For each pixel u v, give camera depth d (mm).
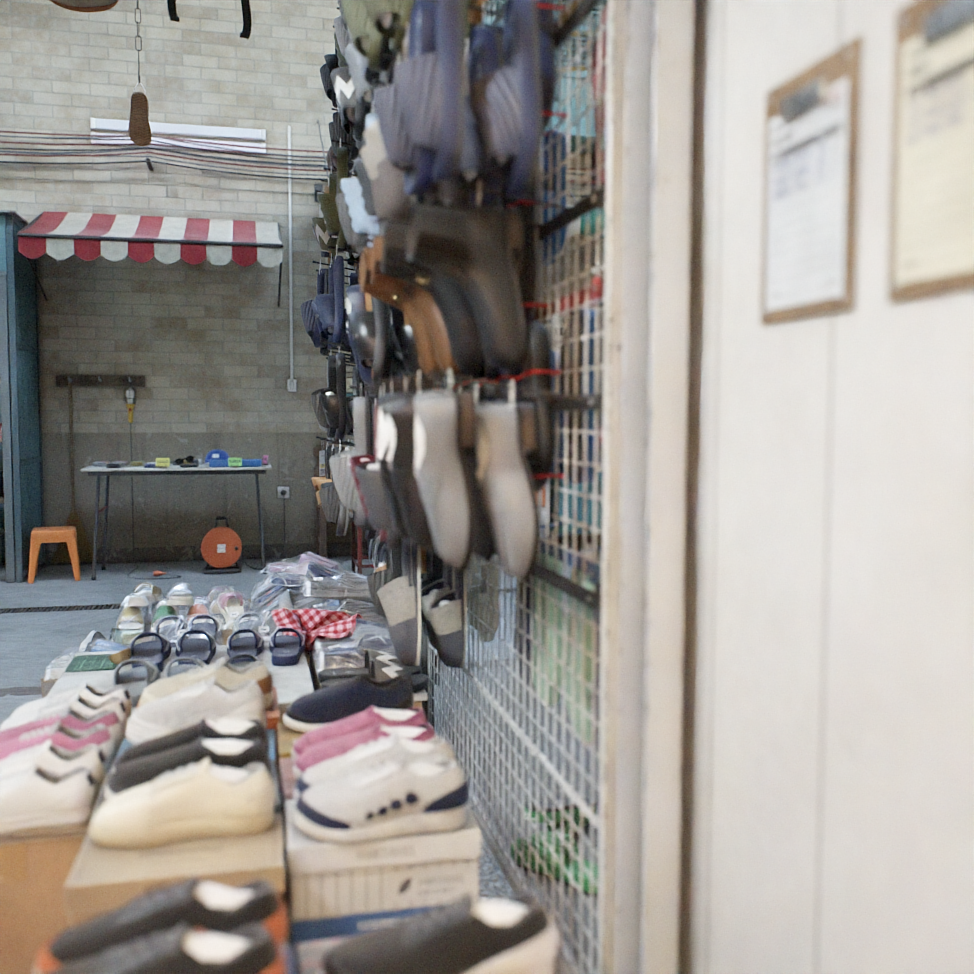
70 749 1796
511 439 1453
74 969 989
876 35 923
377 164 1693
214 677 1922
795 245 1053
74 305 6994
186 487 7252
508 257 1503
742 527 1186
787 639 1090
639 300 1357
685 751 1350
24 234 6098
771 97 1097
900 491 898
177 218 7090
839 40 980
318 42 7267
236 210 7209
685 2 1244
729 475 1216
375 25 1749
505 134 1397
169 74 7042
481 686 2259
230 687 1955
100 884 1335
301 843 1458
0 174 6828
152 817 1445
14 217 6247
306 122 7284
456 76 1384
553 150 2096
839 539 992
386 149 1554
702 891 1304
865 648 952
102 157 6974
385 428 1688
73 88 6901
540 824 2594
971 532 810
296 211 7308
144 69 7001
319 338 3301
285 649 2737
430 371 1934
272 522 7414
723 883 1246
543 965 1069
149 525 7209
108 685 2445
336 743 1693
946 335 836
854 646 969
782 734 1103
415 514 1576
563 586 1629
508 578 6544
